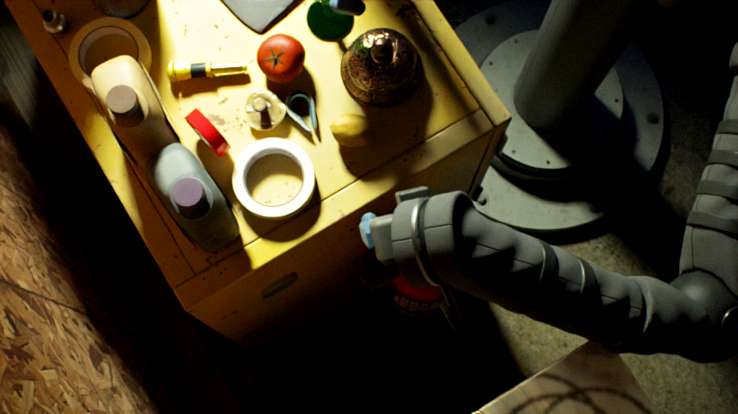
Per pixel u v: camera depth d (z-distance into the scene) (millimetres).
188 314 1951
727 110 1090
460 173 1527
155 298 1935
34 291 1244
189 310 1324
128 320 1795
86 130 1371
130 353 1625
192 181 1116
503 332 2227
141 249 1956
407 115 1373
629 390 1314
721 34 2370
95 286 1675
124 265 1949
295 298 1728
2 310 1058
